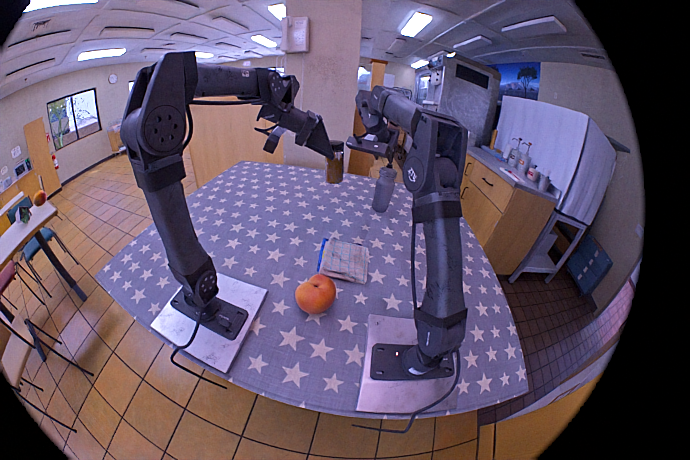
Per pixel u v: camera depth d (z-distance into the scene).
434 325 0.216
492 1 0.676
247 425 0.518
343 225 0.677
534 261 0.973
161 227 0.233
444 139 0.261
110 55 2.392
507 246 0.945
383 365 0.275
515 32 0.877
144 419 0.379
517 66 1.756
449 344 0.196
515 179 0.747
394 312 0.395
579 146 0.362
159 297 0.389
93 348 0.575
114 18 1.123
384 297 0.432
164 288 0.415
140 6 1.207
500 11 0.750
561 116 0.487
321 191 0.884
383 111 0.369
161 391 0.556
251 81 0.289
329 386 0.264
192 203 0.768
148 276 0.436
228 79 0.246
